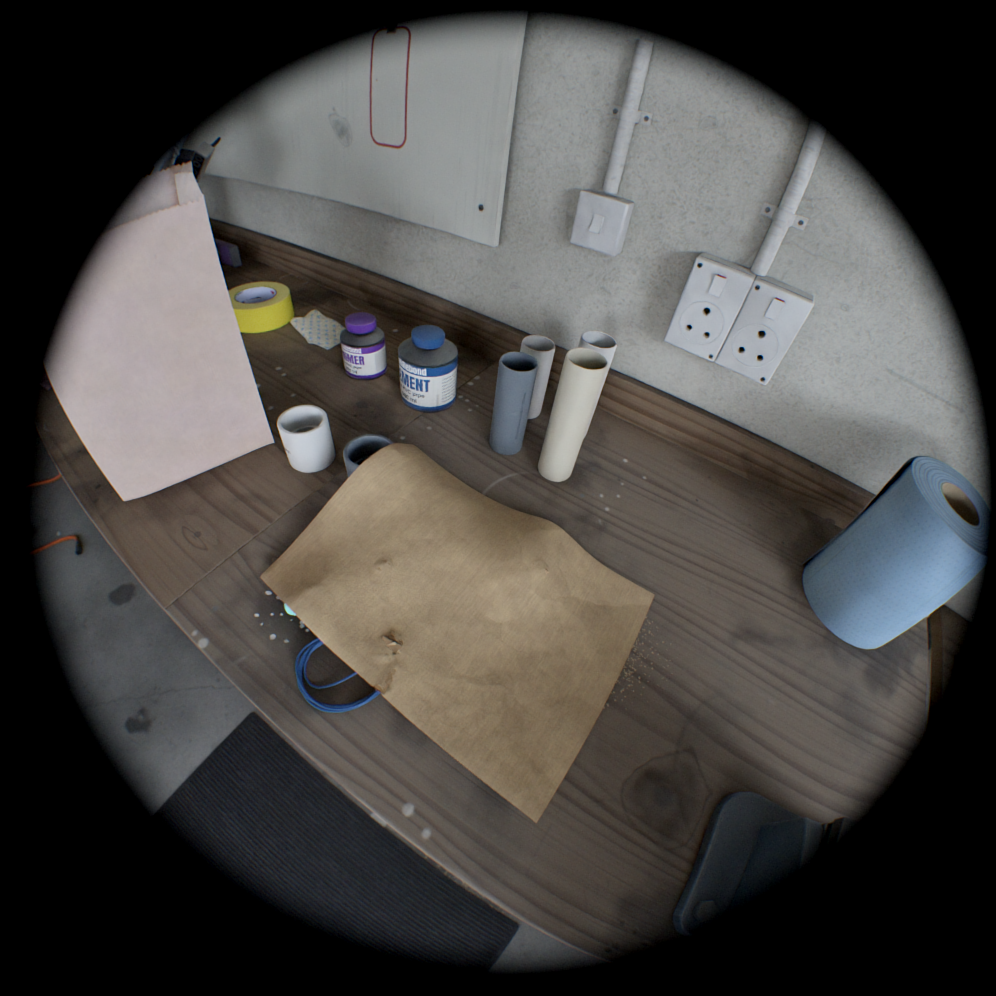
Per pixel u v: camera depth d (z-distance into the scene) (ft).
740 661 1.443
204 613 1.307
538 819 1.061
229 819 2.975
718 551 1.775
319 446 1.706
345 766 1.086
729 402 2.008
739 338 1.686
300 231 2.856
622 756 1.195
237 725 3.501
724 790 1.149
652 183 1.619
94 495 1.535
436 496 1.592
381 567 1.404
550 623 1.415
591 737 1.224
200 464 1.639
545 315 2.269
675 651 1.444
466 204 1.994
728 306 1.636
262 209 2.920
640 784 1.146
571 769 1.157
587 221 1.767
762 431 1.999
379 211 2.281
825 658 1.482
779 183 1.377
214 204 3.182
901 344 1.448
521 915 0.901
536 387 2.072
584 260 1.976
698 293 1.670
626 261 1.876
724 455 2.112
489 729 1.203
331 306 2.794
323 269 2.868
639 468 2.068
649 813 1.095
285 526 1.581
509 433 1.904
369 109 1.909
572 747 1.194
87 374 1.130
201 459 1.627
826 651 1.502
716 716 1.302
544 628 1.404
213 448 1.636
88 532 4.497
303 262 2.934
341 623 1.294
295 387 2.154
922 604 1.267
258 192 2.831
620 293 1.982
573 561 1.568
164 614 4.049
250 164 2.550
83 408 1.178
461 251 2.298
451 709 1.227
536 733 1.210
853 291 1.451
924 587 1.225
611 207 1.680
